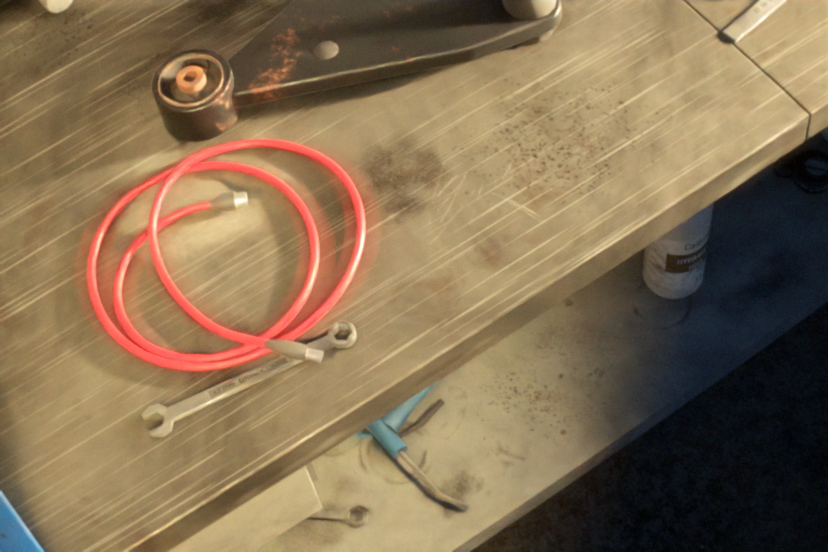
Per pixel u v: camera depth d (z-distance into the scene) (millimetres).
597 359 1834
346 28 1231
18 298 1152
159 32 1302
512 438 1784
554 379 1824
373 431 1787
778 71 1206
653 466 1957
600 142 1181
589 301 1883
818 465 1929
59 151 1235
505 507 1733
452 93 1226
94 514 1037
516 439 1783
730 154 1162
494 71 1235
